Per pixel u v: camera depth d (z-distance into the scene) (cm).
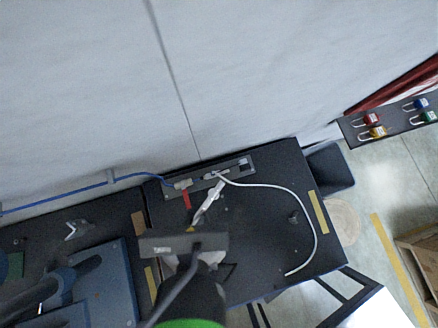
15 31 9.8
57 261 62.4
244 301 52.4
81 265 51.5
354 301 52.7
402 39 23.5
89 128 21.2
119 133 24.6
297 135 70.1
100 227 65.0
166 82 17.6
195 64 16.4
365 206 152.7
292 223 55.4
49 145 22.1
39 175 30.2
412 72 35.8
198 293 20.2
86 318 41.2
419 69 34.7
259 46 16.7
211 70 17.9
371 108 55.2
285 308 135.4
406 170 160.2
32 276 61.2
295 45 18.1
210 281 22.1
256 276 53.8
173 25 12.2
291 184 59.9
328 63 23.6
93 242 63.9
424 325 135.1
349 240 99.3
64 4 9.4
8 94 13.5
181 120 26.6
